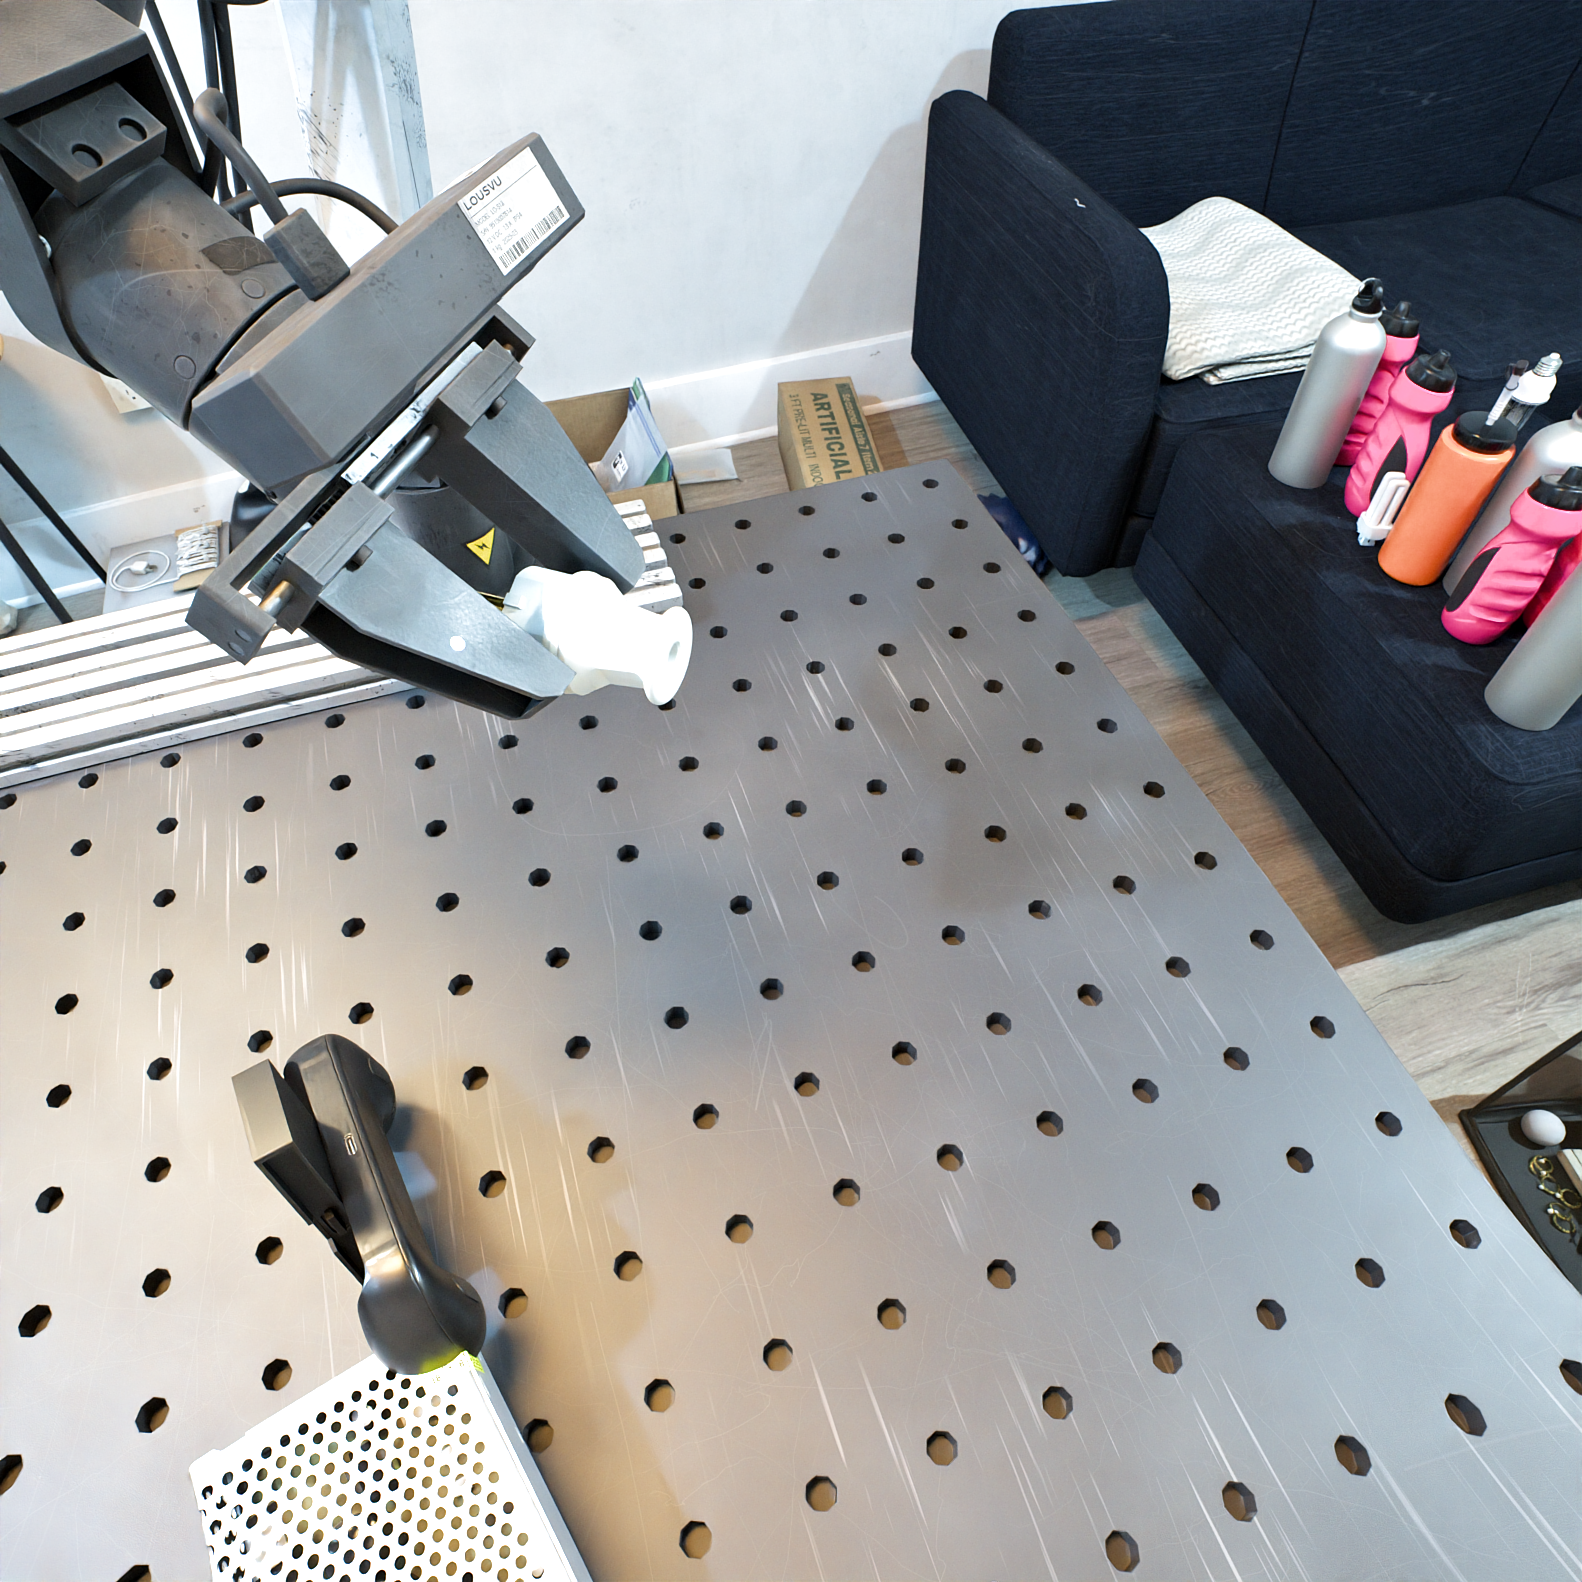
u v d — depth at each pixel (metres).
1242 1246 0.444
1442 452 1.164
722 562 0.740
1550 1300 0.427
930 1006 0.519
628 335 2.050
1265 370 1.592
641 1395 0.414
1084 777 0.609
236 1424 0.409
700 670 0.672
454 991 0.541
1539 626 1.072
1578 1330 0.421
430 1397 0.365
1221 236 1.733
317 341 0.227
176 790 0.618
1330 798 1.370
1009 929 0.546
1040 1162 0.470
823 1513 0.387
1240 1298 0.430
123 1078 0.504
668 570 0.688
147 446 1.890
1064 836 0.582
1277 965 0.529
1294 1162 0.477
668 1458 0.400
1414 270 1.836
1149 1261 0.441
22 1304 0.439
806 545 0.749
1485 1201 0.451
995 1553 0.377
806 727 0.638
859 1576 0.374
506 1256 0.449
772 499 0.784
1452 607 1.204
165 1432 0.408
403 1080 0.501
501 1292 0.440
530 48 1.623
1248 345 1.570
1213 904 0.553
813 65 1.781
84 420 1.815
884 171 1.968
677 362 2.128
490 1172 0.475
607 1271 0.445
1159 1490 0.388
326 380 0.229
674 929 0.550
